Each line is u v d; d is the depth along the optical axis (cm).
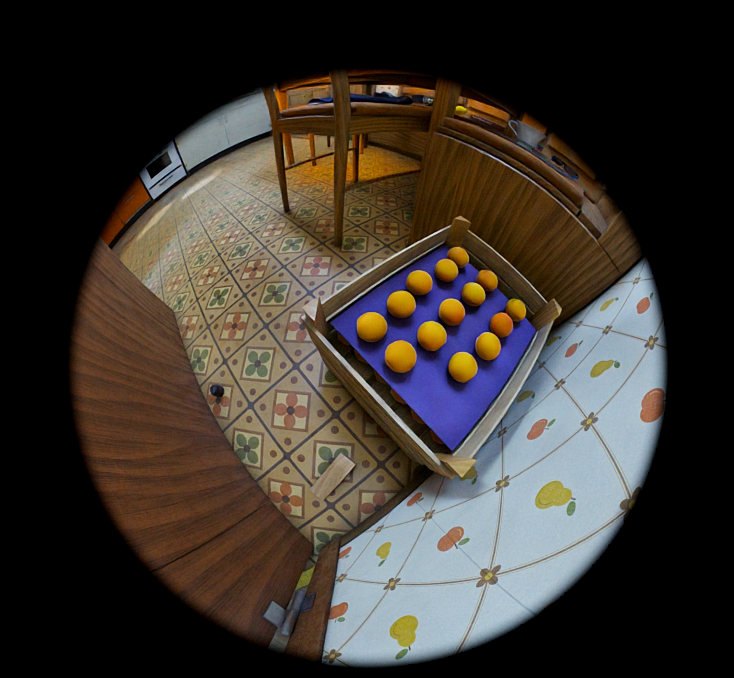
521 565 7.8
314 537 38.3
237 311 54.3
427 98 46.7
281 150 41.6
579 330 26.1
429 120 30.0
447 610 7.9
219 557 15.0
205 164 116.2
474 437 27.2
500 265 36.2
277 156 43.3
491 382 31.9
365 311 34.6
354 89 61.1
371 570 20.6
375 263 60.4
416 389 31.2
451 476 23.0
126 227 86.2
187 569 9.0
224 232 66.2
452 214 41.4
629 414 7.6
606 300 19.7
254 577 16.5
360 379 26.2
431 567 15.0
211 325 52.8
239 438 44.4
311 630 9.7
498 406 28.4
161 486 15.6
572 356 24.2
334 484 41.2
